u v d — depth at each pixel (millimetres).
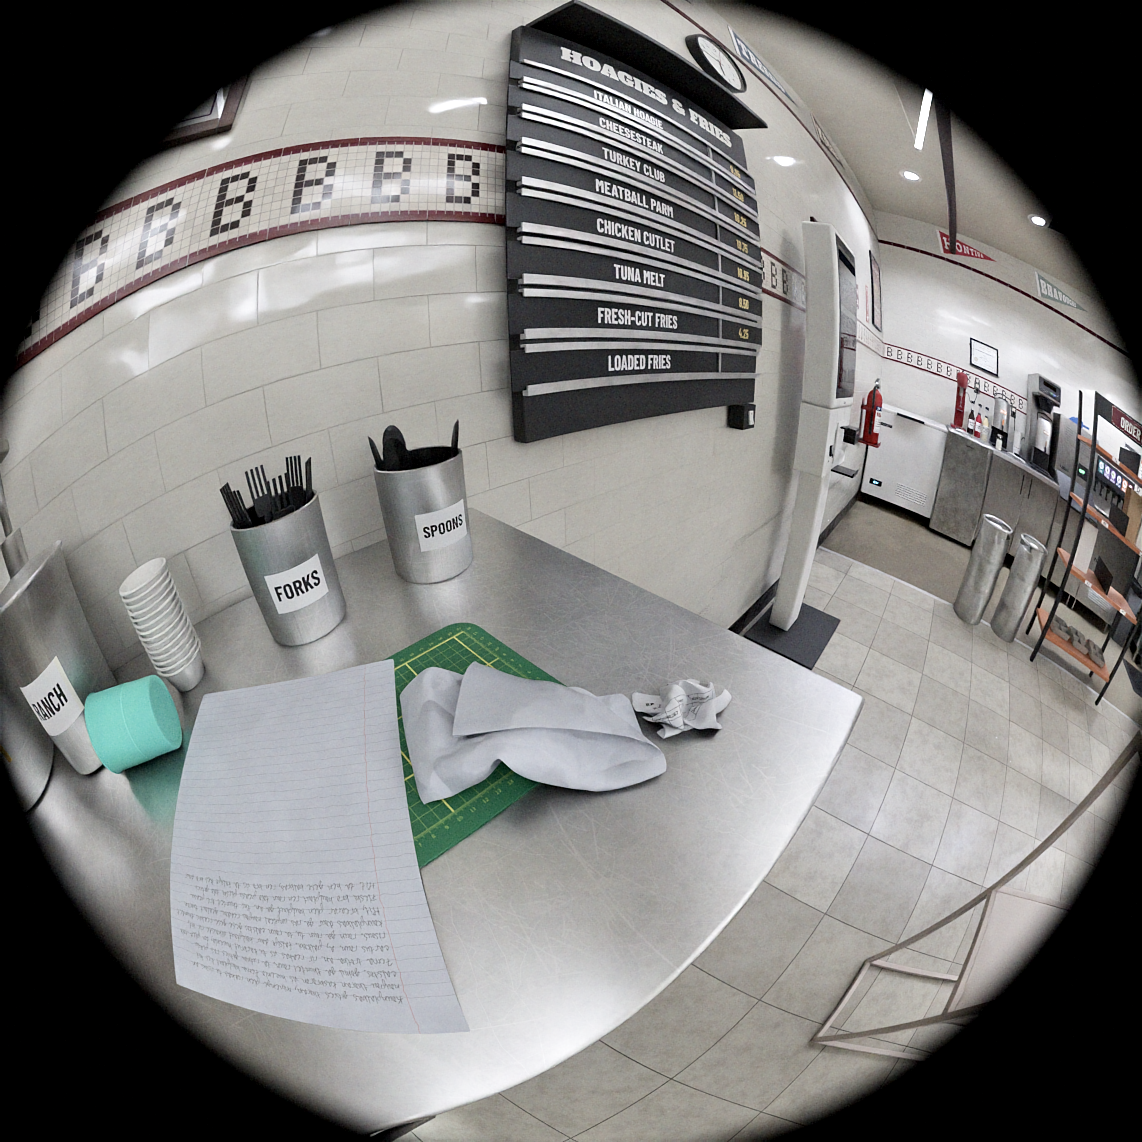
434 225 412
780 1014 466
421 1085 61
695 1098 268
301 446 432
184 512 343
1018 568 1344
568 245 509
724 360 918
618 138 446
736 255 794
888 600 1916
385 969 129
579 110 376
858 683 1443
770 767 244
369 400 473
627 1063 419
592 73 327
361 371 449
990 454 1987
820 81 493
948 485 2408
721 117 551
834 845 891
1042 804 584
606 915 170
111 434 225
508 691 260
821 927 673
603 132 424
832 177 1212
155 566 265
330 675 323
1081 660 895
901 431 2626
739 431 1163
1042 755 777
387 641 367
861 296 1914
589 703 252
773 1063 314
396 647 361
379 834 204
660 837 211
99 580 257
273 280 311
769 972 599
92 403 182
